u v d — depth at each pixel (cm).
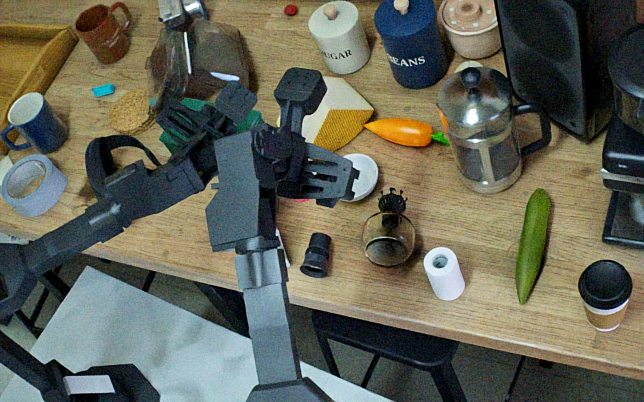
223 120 111.0
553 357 108.6
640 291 107.8
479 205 122.2
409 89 138.4
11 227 147.6
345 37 136.9
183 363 139.7
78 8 178.8
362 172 130.6
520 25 113.0
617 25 106.3
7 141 151.9
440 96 112.7
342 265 123.3
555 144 124.3
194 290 240.1
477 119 108.8
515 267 115.1
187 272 131.7
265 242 81.2
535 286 112.6
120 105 154.1
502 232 118.7
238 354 137.7
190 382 137.3
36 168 150.8
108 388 130.6
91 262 257.1
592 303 98.5
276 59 151.3
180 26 154.7
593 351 105.2
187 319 144.4
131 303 149.7
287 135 88.3
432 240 121.3
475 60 137.8
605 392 190.5
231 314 159.7
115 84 160.6
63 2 181.9
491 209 121.3
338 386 129.6
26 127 148.1
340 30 136.5
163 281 245.0
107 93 159.0
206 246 132.4
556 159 122.8
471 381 201.8
